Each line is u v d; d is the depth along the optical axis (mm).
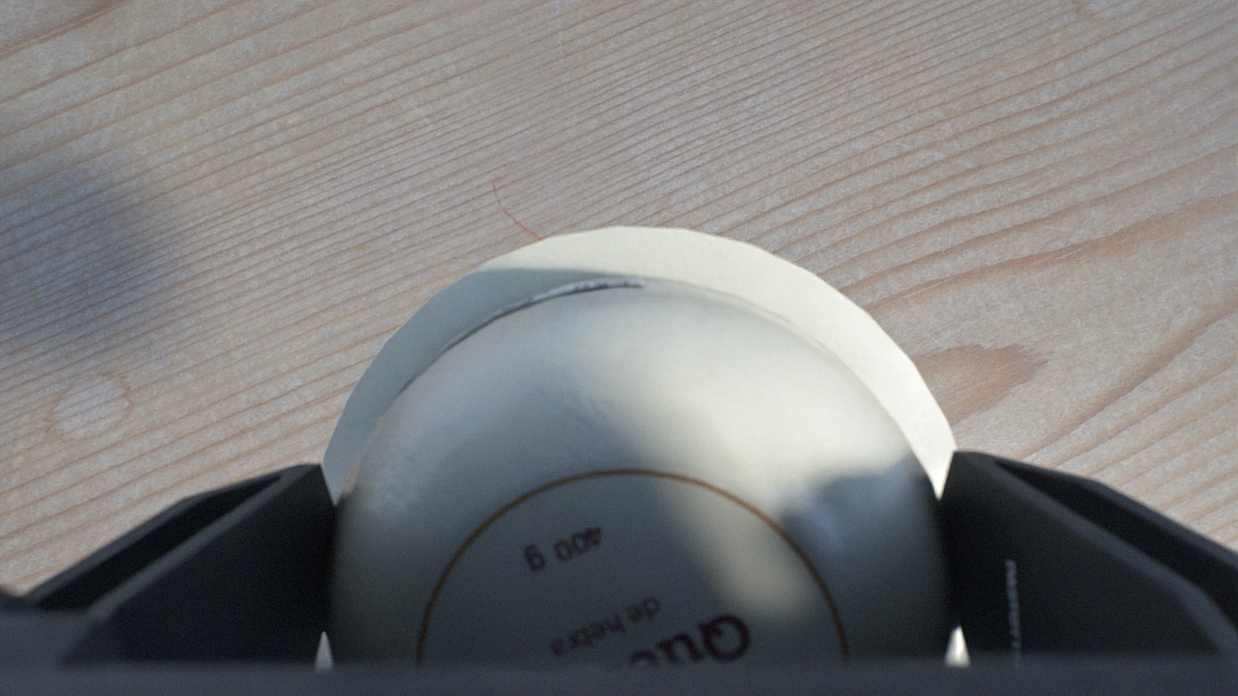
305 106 489
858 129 489
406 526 80
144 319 468
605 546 76
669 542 76
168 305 470
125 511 451
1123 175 485
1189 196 483
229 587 75
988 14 501
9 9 499
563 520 76
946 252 477
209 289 471
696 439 76
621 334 84
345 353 465
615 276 108
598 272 108
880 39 498
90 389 462
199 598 70
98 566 77
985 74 495
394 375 112
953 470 95
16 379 462
